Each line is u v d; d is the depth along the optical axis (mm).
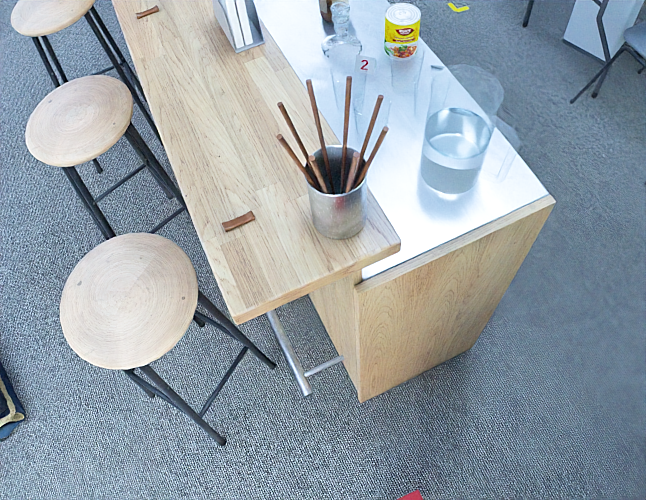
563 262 1901
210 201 841
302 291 779
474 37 2467
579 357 1736
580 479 1553
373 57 1178
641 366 1703
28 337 1877
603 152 2120
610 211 1989
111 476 1637
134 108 2372
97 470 1647
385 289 951
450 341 1542
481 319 1491
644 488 1520
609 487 1533
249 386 1760
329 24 1239
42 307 1932
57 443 1691
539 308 1826
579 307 1818
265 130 901
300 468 1629
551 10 2550
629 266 1877
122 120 1354
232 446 1670
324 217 748
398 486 1587
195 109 934
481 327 1580
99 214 1521
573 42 2390
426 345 1446
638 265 1877
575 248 1925
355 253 785
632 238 1930
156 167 1570
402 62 1166
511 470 1585
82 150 1312
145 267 1146
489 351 1768
